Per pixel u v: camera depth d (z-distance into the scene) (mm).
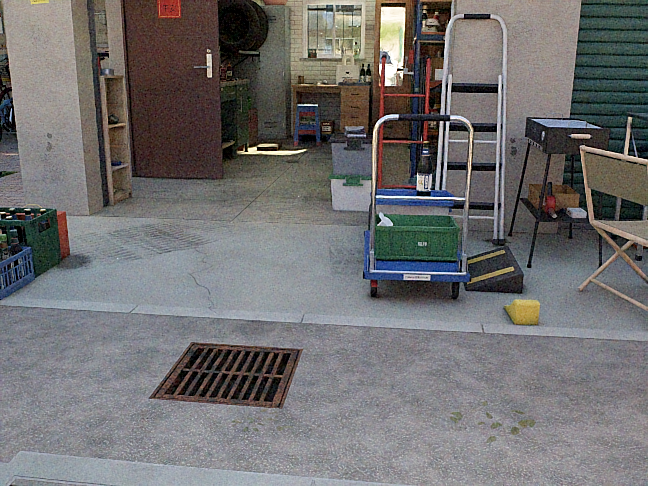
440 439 1891
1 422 1949
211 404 2074
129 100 5859
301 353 2444
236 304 2929
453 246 3005
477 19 3898
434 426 1959
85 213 4560
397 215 3216
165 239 3976
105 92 4636
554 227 4189
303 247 3833
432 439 1891
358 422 1979
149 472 1719
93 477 1694
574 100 4123
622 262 3598
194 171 5951
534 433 1923
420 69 5137
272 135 9062
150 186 5620
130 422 1963
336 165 4663
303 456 1804
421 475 1724
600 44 4017
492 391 2171
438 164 3927
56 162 4481
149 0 5562
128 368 2309
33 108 4393
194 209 4767
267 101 8939
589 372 2307
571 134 3300
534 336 2612
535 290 3142
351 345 2517
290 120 9389
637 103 4084
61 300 2944
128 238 3991
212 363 2408
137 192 5362
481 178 4159
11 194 5265
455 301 2989
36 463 1748
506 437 1902
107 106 4985
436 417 2009
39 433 1895
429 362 2379
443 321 2750
